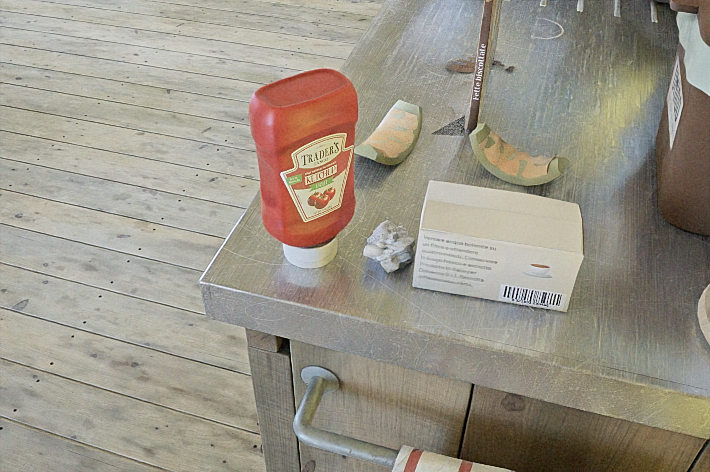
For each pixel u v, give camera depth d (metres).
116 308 1.758
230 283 0.599
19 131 2.358
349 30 2.935
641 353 0.545
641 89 0.852
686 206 0.632
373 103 0.820
